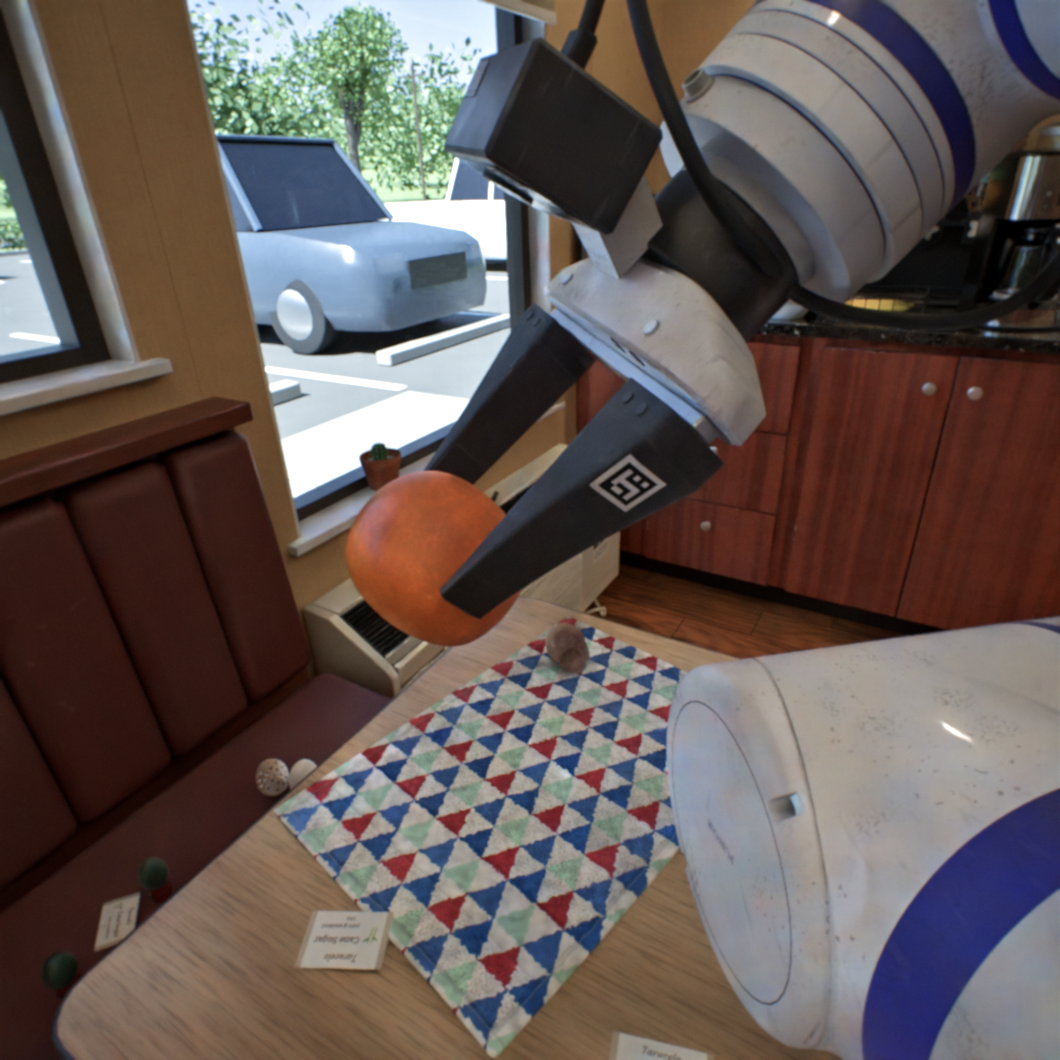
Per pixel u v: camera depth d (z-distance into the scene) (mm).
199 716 1052
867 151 203
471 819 582
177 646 1005
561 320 310
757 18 217
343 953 484
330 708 1131
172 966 483
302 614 1349
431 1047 432
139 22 883
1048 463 1582
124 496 914
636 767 627
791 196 213
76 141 850
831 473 1845
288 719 1113
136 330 960
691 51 2142
